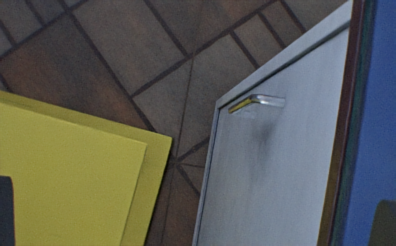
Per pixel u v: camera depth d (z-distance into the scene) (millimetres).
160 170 1352
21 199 595
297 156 622
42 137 599
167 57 1376
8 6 1349
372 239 112
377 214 111
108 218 602
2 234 103
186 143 1372
